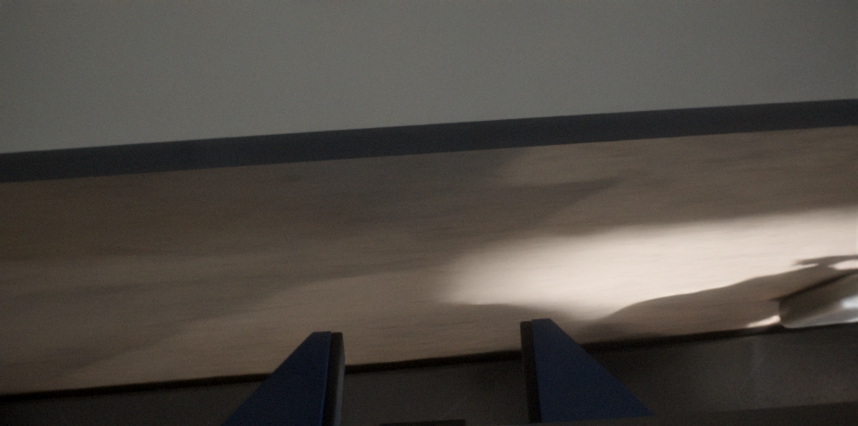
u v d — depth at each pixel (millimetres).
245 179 252
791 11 121
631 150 261
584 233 338
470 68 128
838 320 500
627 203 309
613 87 138
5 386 524
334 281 368
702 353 585
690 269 413
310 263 339
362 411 561
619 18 118
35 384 527
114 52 113
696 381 583
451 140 159
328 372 291
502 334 520
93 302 361
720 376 584
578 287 424
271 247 315
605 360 579
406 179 265
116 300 362
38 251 293
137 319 396
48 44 110
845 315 486
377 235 314
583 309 476
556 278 402
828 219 356
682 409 580
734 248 385
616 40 124
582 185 286
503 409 569
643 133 165
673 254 383
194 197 261
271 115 135
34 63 113
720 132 169
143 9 105
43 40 109
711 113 160
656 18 119
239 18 109
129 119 132
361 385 563
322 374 288
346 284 374
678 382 581
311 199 273
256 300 385
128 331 417
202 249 309
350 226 301
